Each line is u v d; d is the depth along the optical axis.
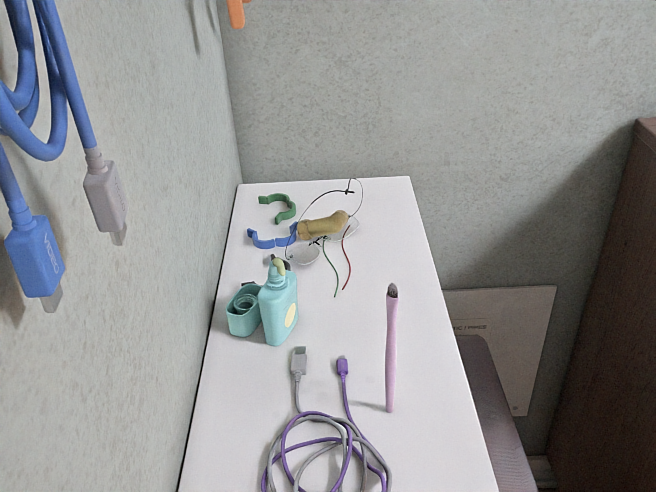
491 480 0.479
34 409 0.267
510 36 0.831
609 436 1.051
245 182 0.955
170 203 0.511
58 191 0.301
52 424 0.283
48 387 0.281
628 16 0.821
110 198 0.258
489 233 1.028
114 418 0.361
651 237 0.881
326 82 0.862
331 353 0.599
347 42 0.829
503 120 0.905
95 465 0.330
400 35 0.826
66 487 0.295
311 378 0.573
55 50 0.226
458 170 0.953
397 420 0.529
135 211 0.418
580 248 1.052
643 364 0.922
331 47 0.832
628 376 0.971
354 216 0.802
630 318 0.954
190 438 0.523
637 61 0.858
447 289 1.100
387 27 0.819
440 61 0.849
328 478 0.486
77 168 0.325
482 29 0.824
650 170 0.875
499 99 0.885
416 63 0.849
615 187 0.981
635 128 0.899
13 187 0.216
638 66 0.862
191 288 0.572
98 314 0.343
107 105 0.375
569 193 0.985
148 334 0.433
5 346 0.246
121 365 0.376
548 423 1.339
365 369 0.579
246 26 0.813
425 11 0.808
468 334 1.157
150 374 0.433
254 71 0.849
